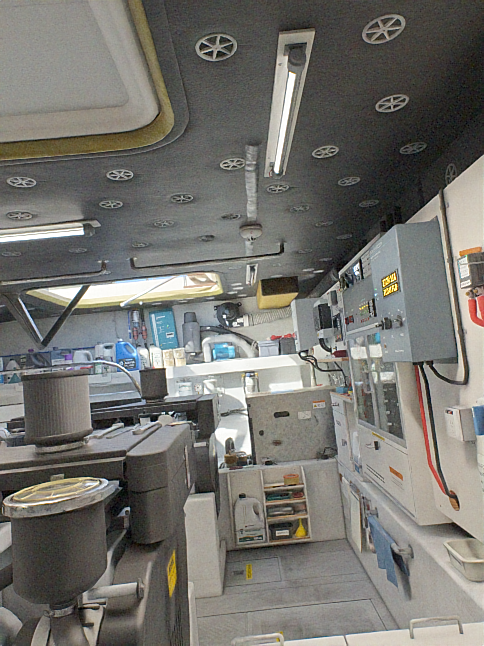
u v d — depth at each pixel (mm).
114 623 930
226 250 2647
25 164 1382
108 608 961
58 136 1293
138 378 4184
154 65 996
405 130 1413
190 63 1008
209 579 2588
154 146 1338
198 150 1410
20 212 1766
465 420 1341
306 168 1620
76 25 954
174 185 1646
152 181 1593
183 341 4435
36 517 889
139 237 2218
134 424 2844
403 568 1902
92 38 993
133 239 2244
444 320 1400
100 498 937
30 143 1314
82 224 1925
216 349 4385
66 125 1274
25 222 1869
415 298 1406
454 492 1638
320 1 875
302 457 3361
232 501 3202
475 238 1231
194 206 1873
